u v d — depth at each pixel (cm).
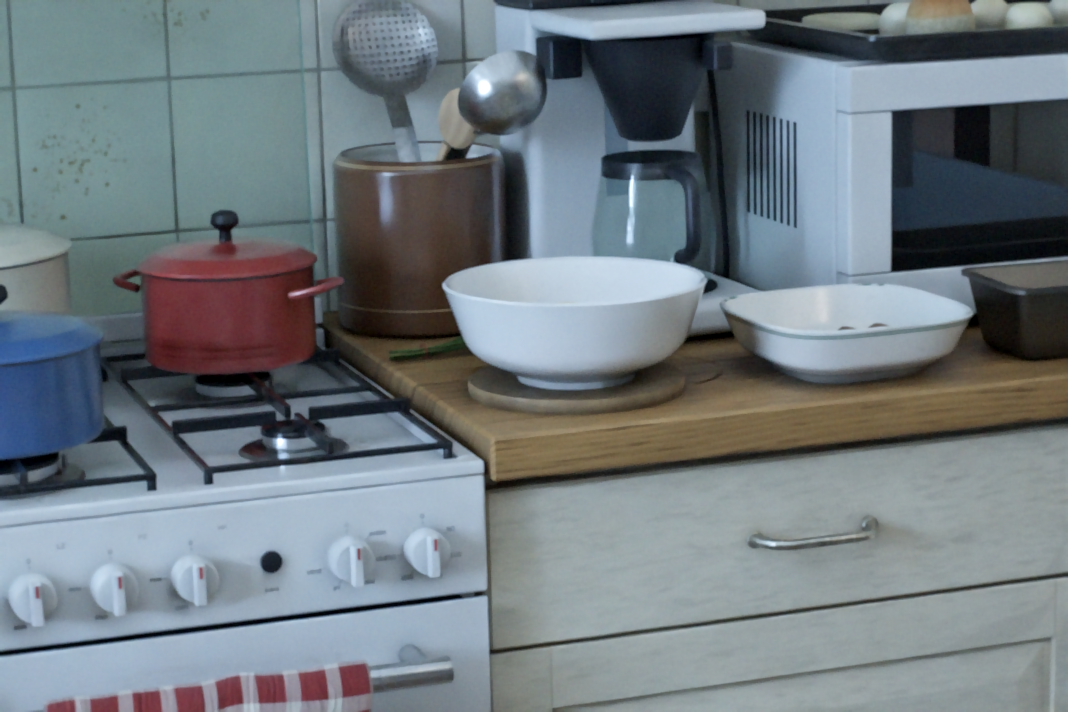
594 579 224.4
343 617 214.7
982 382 231.2
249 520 211.1
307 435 220.6
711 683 230.1
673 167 249.0
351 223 256.0
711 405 225.4
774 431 224.6
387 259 254.4
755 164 266.8
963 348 245.5
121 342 258.9
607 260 240.8
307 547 213.2
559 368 222.9
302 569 213.4
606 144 261.2
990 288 241.9
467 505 217.1
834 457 229.9
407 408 229.4
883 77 246.0
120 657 209.1
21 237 234.3
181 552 209.7
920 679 237.5
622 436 220.0
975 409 230.8
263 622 215.4
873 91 246.0
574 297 240.8
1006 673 240.4
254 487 210.8
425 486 215.6
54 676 207.6
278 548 212.4
